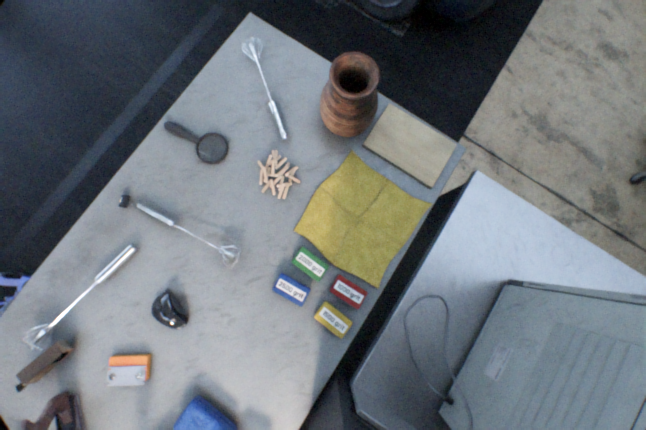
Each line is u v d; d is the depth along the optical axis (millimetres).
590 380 366
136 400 597
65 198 1528
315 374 619
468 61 1762
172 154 690
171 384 605
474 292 642
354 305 626
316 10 1784
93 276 636
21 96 1617
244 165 693
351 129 639
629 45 1833
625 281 659
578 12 1860
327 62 748
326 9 1788
